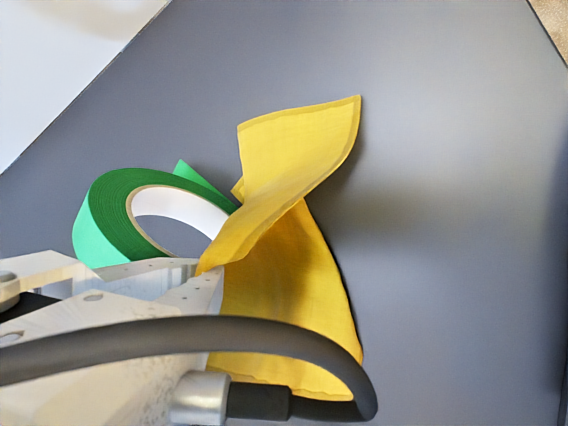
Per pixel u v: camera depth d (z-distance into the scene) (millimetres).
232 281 179
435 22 204
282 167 238
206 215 255
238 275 185
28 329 72
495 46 194
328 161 201
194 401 77
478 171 205
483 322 216
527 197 198
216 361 173
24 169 365
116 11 256
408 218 224
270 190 203
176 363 78
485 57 197
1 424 51
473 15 196
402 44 212
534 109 191
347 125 216
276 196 176
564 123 187
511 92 194
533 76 190
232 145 267
